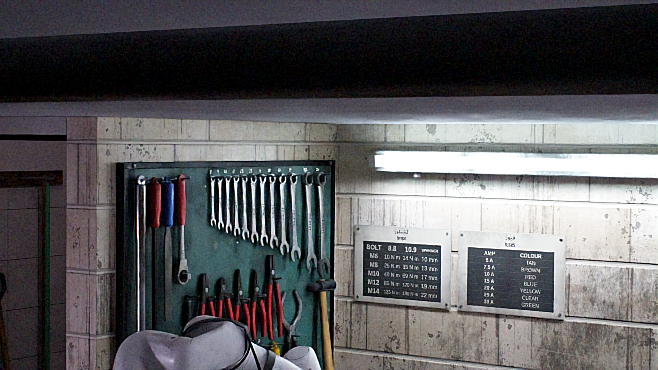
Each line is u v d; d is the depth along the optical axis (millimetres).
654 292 3063
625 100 1470
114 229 2848
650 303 3069
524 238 3247
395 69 328
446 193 3372
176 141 3011
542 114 2208
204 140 3095
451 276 3370
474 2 462
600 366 3144
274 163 3288
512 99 1472
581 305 3168
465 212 3342
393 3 468
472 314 3338
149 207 2891
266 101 1634
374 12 501
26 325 6500
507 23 312
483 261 3314
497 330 3299
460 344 3360
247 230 3192
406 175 3439
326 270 3470
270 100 1592
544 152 3213
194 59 364
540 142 3219
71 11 508
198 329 2622
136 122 2897
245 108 1995
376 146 3490
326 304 3459
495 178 3291
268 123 3304
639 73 293
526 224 3246
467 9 486
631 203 3090
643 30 291
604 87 303
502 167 3205
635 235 3086
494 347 3305
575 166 3092
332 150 3549
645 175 3032
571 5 469
